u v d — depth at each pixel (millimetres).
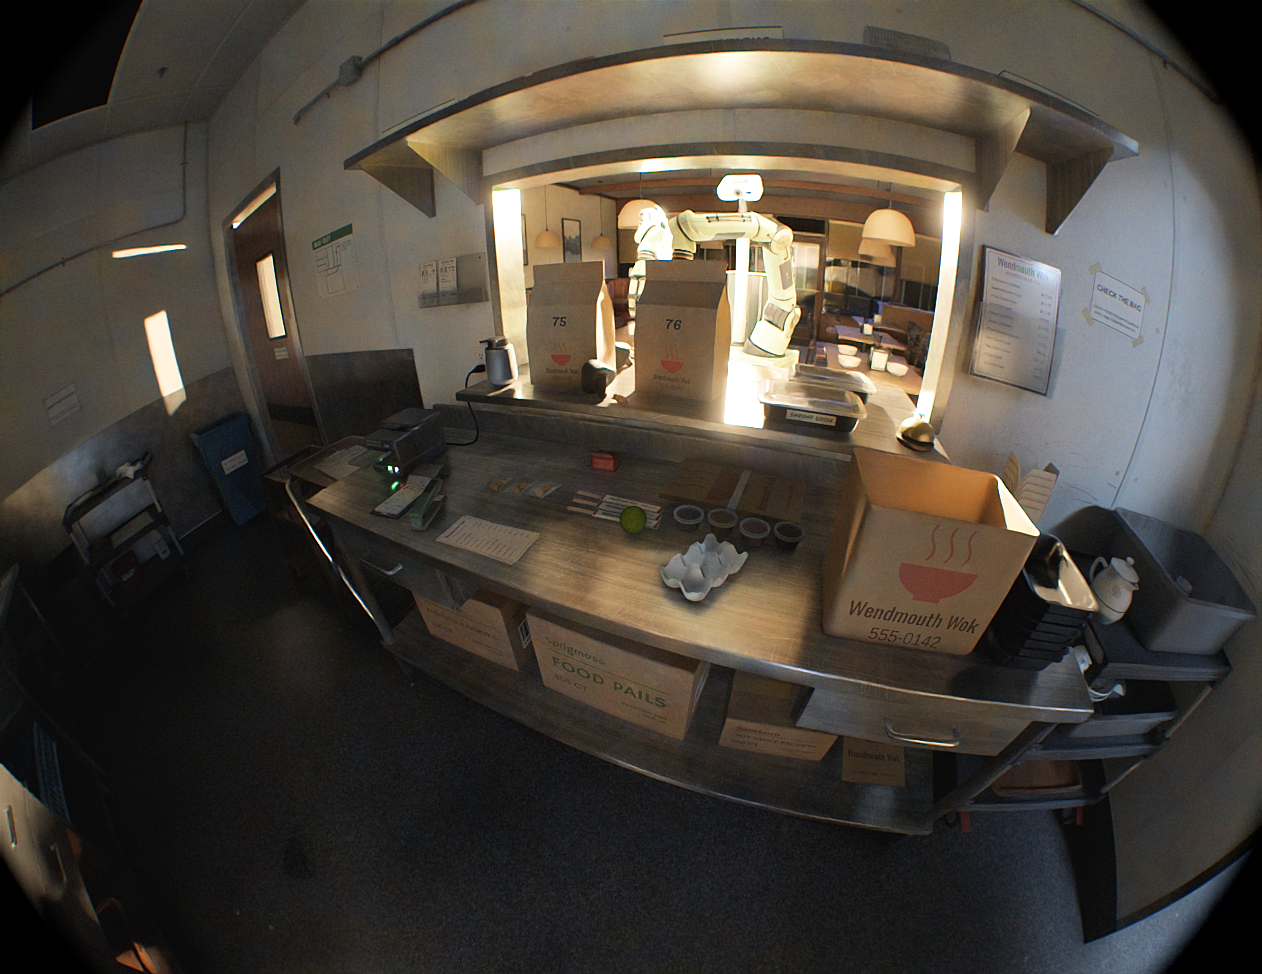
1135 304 432
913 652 561
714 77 523
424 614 1338
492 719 1352
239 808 834
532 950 680
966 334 716
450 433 1396
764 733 952
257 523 2445
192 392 1935
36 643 661
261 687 1318
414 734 1267
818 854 884
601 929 747
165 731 962
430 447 1191
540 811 1065
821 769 936
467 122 686
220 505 2307
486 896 809
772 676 595
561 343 1004
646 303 910
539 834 998
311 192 1202
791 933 686
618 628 678
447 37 724
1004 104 300
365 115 947
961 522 448
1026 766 799
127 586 1415
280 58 842
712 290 848
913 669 534
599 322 978
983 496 579
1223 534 363
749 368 1216
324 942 548
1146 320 427
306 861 765
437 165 825
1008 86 254
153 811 632
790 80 489
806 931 682
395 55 788
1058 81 263
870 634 582
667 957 670
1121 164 279
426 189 1020
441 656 1313
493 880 856
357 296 1376
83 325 971
